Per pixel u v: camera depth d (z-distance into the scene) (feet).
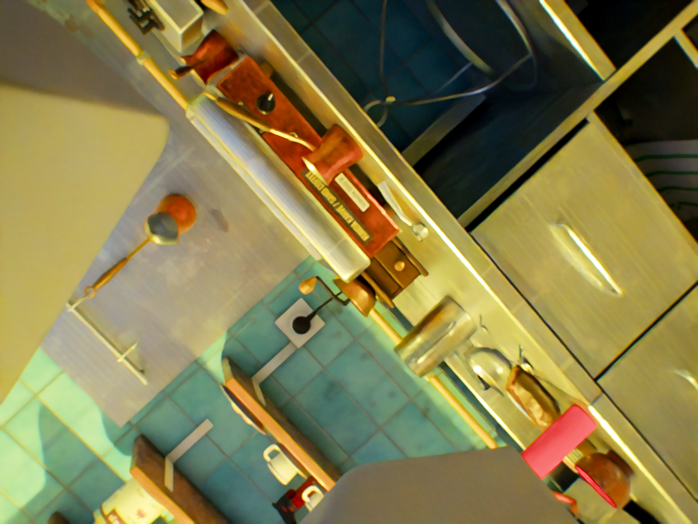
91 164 0.192
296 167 5.073
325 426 6.904
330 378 6.870
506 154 5.160
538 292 4.850
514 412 7.102
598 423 5.096
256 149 4.996
